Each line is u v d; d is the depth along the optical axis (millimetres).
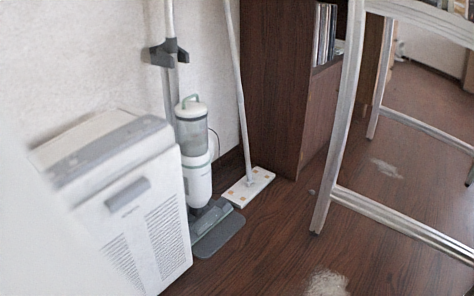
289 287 845
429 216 1020
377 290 796
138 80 798
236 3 958
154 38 772
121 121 620
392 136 1536
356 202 811
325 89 1120
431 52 2910
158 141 605
